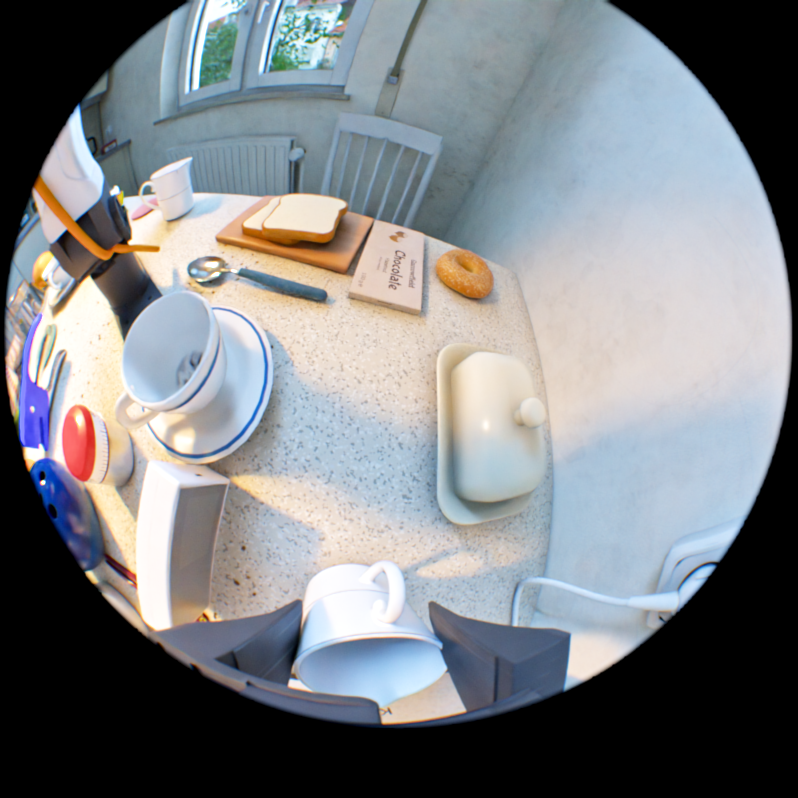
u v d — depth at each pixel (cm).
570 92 17.3
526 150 36.7
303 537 10.5
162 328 10.6
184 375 12.1
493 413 14.6
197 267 18.6
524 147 37.6
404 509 13.6
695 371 6.2
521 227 37.6
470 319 26.3
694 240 5.9
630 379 13.0
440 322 24.5
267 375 14.6
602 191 17.3
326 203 25.8
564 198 25.2
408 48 31.9
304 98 48.7
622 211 14.6
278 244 22.7
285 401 15.7
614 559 5.6
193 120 41.9
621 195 14.3
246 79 39.0
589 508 11.6
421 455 16.4
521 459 12.9
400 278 24.9
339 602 5.3
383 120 51.8
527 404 13.4
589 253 20.5
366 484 14.1
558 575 9.3
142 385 8.0
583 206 21.2
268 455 13.1
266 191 76.8
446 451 15.9
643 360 11.9
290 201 24.3
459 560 11.6
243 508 10.2
